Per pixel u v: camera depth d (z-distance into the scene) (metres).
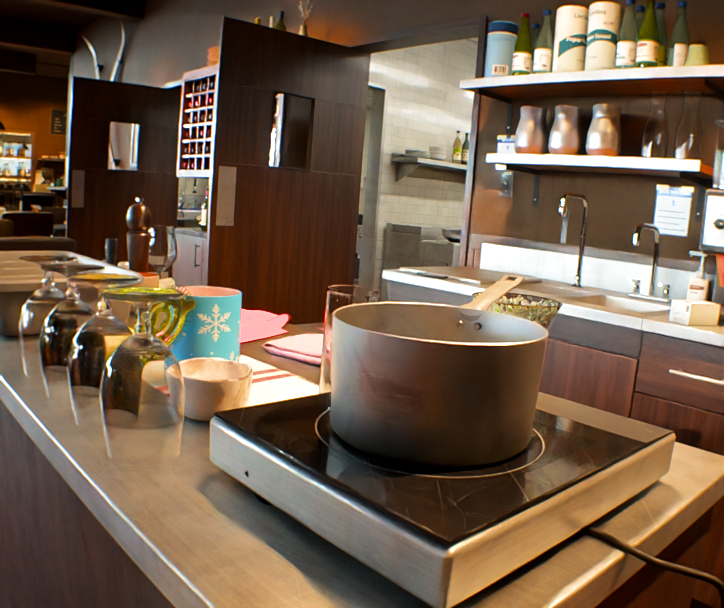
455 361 0.464
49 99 10.103
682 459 0.707
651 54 2.119
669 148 2.338
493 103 2.899
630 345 1.889
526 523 0.432
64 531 0.657
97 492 0.523
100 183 4.973
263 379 0.888
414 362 0.467
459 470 0.486
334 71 3.476
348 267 3.822
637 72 2.126
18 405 0.719
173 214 5.512
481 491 0.451
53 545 0.703
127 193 5.149
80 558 0.622
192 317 0.805
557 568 0.464
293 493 0.482
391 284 2.590
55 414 0.681
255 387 0.850
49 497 0.689
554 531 0.466
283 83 3.274
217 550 0.450
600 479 0.508
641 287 2.458
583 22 2.322
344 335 0.503
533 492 0.455
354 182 3.729
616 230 2.528
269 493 0.506
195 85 4.242
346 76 3.538
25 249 2.538
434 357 0.464
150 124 5.160
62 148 10.449
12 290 0.958
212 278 3.222
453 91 5.572
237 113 3.131
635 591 0.562
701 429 1.730
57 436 0.620
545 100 2.704
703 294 2.201
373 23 3.410
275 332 1.206
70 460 0.574
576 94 2.555
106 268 1.256
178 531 0.470
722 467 0.688
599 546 0.500
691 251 2.233
